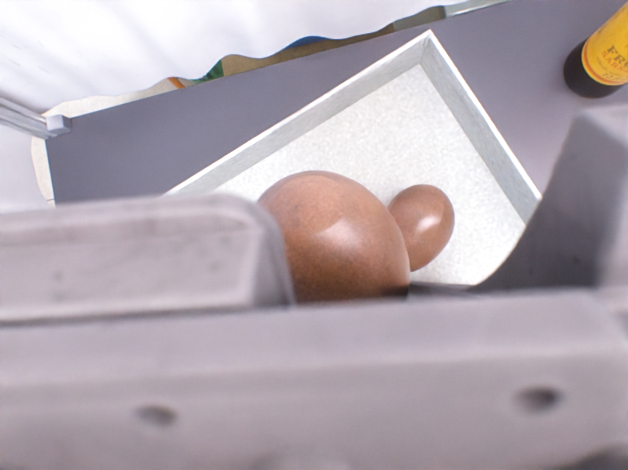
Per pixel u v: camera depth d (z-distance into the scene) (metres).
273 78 0.485
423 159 0.389
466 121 0.367
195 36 0.430
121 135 0.501
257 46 0.462
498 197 0.379
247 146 0.352
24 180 0.488
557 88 0.449
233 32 0.438
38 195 0.498
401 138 0.392
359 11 0.432
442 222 0.332
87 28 0.375
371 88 0.386
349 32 0.468
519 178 0.333
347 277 0.107
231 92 0.489
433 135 0.389
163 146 0.494
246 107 0.486
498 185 0.379
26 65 0.419
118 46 0.414
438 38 0.467
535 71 0.453
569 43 0.451
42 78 0.448
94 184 0.501
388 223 0.118
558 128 0.446
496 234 0.377
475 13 0.464
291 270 0.105
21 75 0.436
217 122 0.489
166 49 0.424
